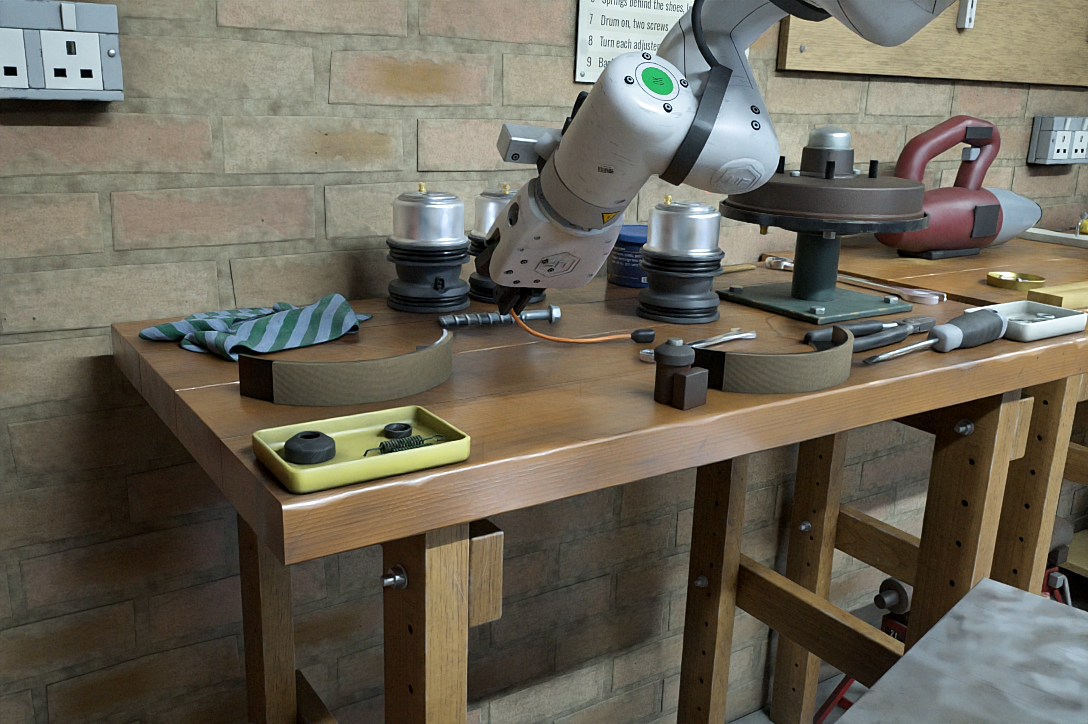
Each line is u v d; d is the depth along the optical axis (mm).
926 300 1165
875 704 695
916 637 1133
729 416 747
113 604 1078
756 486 1639
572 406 747
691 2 1310
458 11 1135
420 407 682
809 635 1320
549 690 1483
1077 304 1168
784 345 952
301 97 1059
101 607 1071
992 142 1530
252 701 1080
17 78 872
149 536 1082
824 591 1644
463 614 681
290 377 721
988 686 721
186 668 1144
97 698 1094
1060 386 1242
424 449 607
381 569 1263
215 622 1151
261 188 1057
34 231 947
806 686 1683
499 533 682
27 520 1007
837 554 1813
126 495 1059
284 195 1073
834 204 1011
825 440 1575
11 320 954
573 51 1236
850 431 1744
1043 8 1727
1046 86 1821
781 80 1446
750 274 1320
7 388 966
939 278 1339
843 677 1902
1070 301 1157
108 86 914
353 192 1117
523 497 654
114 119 962
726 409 752
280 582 1011
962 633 792
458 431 638
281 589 1013
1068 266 1476
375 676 1299
